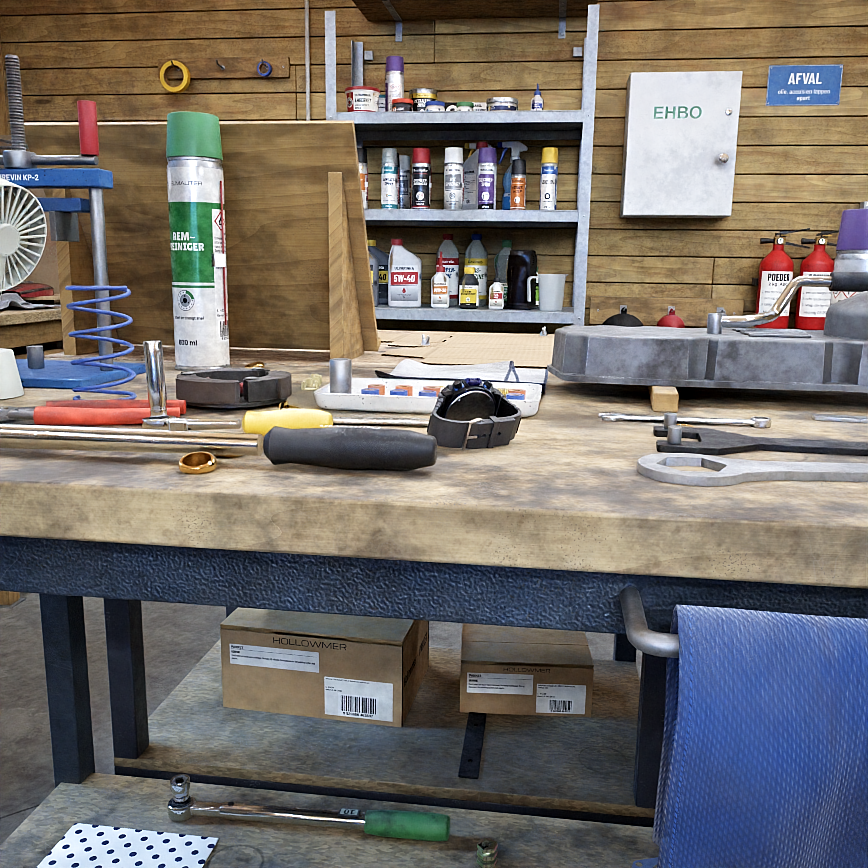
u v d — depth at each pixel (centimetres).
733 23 292.3
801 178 298.9
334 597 53.0
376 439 53.3
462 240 318.7
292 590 53.3
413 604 52.3
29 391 84.3
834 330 84.5
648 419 72.7
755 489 51.2
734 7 291.3
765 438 64.0
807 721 41.1
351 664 139.9
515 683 143.9
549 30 300.6
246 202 110.9
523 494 49.3
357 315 118.0
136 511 49.8
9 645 228.7
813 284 93.2
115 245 117.5
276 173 107.9
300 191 109.0
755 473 53.0
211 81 319.8
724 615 43.0
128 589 54.8
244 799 115.8
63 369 93.4
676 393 77.3
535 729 140.5
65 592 55.5
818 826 42.3
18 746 181.5
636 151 290.3
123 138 107.5
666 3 293.9
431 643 233.8
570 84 303.2
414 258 290.3
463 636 152.7
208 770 129.3
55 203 89.2
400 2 285.2
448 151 281.2
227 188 110.0
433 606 52.2
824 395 89.8
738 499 48.9
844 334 83.2
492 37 303.6
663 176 290.7
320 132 103.8
